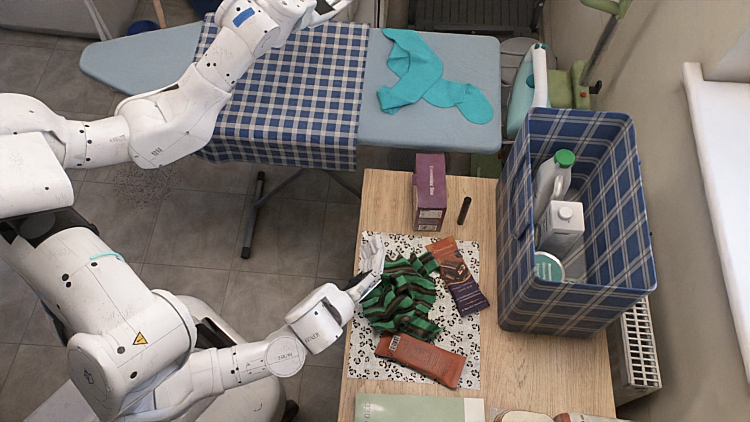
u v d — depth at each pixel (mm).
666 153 1460
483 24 2777
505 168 1431
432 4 2832
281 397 1714
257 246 2288
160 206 2362
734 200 1176
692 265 1299
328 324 1145
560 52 2486
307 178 2433
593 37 2084
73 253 811
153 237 2299
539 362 1339
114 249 2274
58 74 2658
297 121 1485
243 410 1646
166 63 1570
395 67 1575
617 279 1248
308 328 1133
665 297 1405
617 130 1302
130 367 782
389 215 1506
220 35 1078
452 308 1393
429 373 1300
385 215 1506
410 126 1491
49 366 2071
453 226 1495
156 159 1110
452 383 1301
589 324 1266
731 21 1245
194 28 1628
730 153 1227
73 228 843
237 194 2393
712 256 1227
